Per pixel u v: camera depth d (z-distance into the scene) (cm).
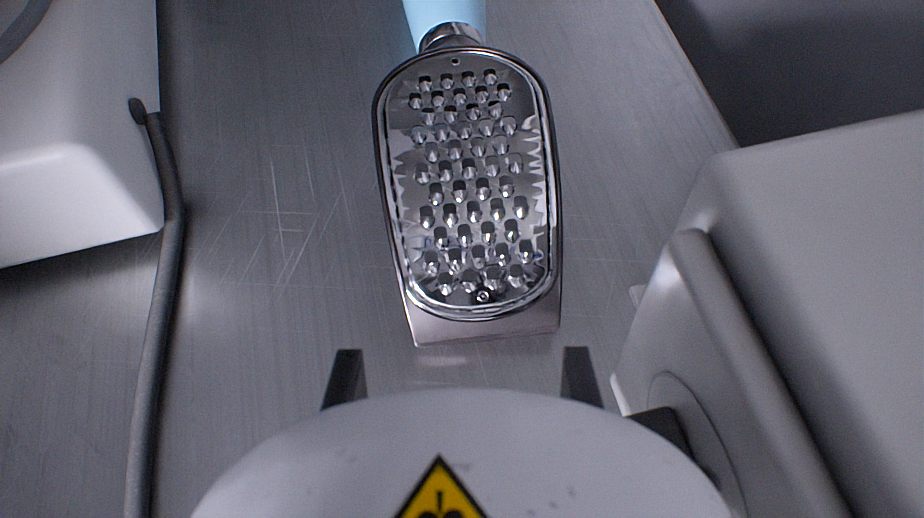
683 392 13.9
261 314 23.1
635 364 16.9
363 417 7.8
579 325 22.4
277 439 8.1
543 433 7.5
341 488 6.8
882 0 23.6
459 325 21.0
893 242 11.5
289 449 7.7
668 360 14.5
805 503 10.3
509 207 20.7
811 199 12.1
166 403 21.5
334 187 25.9
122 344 22.7
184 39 30.7
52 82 21.1
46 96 20.8
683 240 12.9
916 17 22.3
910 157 12.5
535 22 30.4
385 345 22.3
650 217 24.6
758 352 11.6
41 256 23.2
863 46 24.9
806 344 10.8
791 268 11.3
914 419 9.9
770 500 11.1
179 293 23.6
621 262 23.6
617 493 6.9
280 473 7.4
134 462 19.9
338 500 6.7
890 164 12.4
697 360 12.8
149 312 22.6
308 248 24.4
